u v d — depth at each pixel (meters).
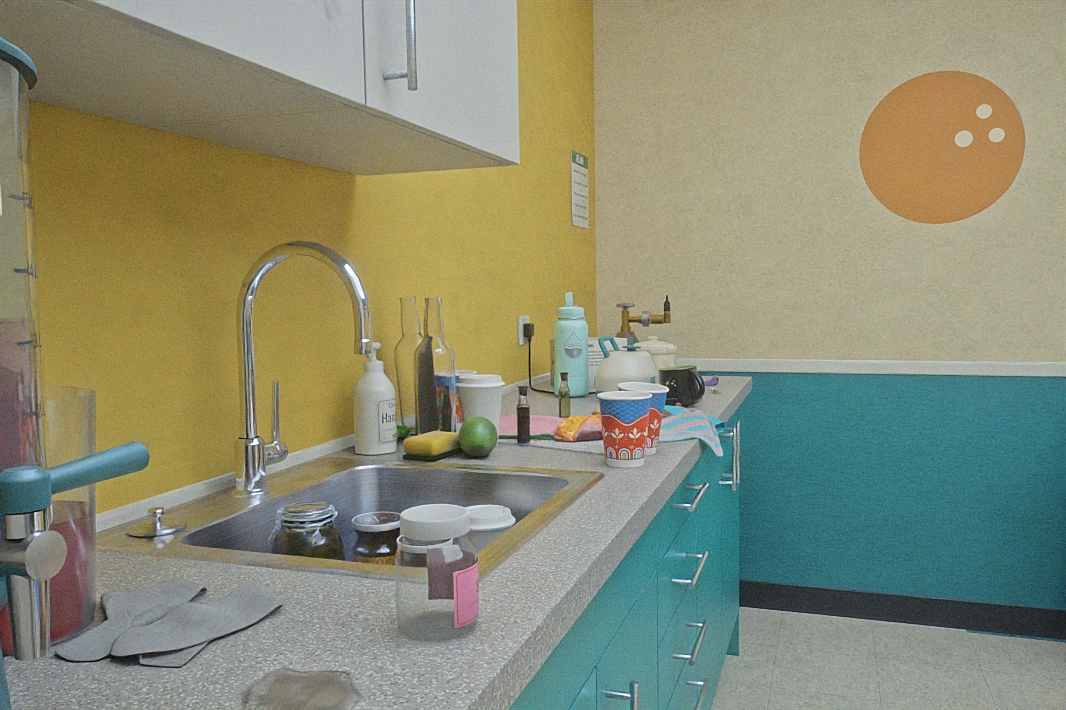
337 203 1.580
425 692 0.621
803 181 3.045
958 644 2.851
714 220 3.155
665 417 1.779
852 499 3.068
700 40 3.125
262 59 0.840
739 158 3.110
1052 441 2.849
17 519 0.323
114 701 0.615
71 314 1.029
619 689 1.205
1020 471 2.886
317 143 1.275
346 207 1.609
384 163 1.485
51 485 0.336
